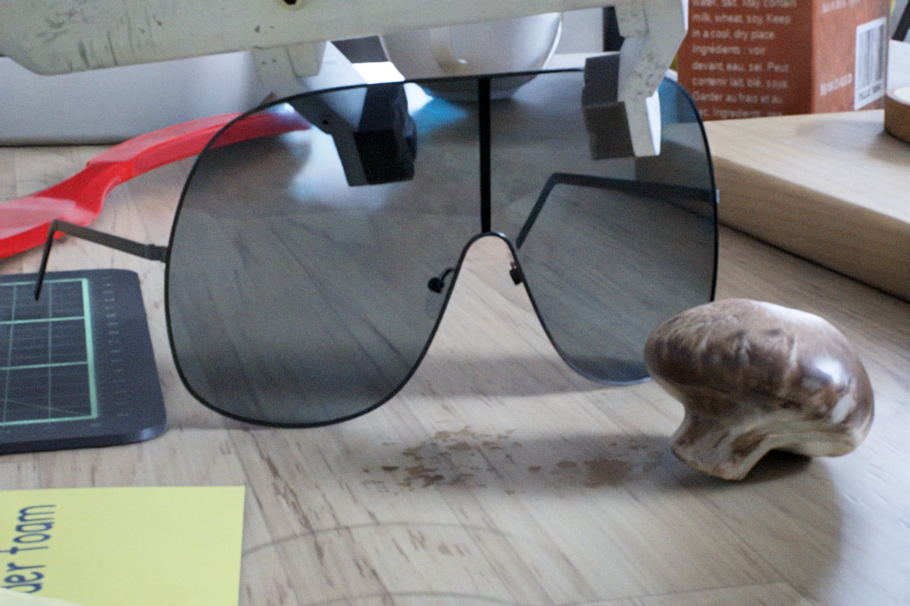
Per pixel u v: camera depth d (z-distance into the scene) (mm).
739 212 651
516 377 488
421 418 456
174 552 369
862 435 398
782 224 621
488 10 409
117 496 399
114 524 383
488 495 401
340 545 375
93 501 396
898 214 561
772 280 585
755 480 406
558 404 464
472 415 457
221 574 358
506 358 506
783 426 396
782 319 393
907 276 549
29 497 399
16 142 879
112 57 426
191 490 404
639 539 374
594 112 435
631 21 416
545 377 487
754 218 640
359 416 450
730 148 684
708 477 409
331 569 363
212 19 416
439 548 372
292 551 373
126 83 864
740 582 352
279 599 349
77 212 693
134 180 787
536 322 542
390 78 1097
